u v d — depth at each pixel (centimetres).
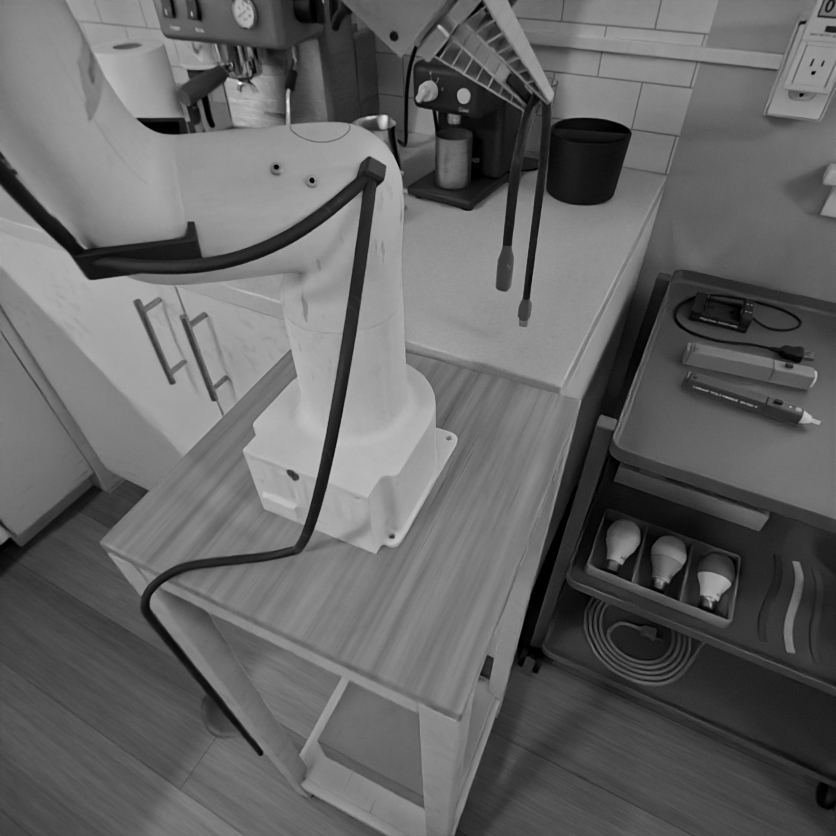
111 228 26.2
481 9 35.8
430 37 38.2
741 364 82.1
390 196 31.0
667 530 100.5
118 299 94.2
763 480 69.5
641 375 83.7
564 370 62.0
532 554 71.5
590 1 88.9
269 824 106.5
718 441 74.2
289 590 41.3
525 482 48.2
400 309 37.2
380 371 38.2
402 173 32.4
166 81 81.5
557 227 85.8
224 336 86.7
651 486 108.5
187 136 29.2
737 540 102.1
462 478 48.6
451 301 71.8
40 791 110.5
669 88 91.6
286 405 44.6
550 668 126.9
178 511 46.5
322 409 40.2
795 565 98.1
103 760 114.4
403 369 40.9
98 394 124.7
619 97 95.7
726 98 89.0
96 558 148.4
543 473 48.9
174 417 114.0
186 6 80.3
